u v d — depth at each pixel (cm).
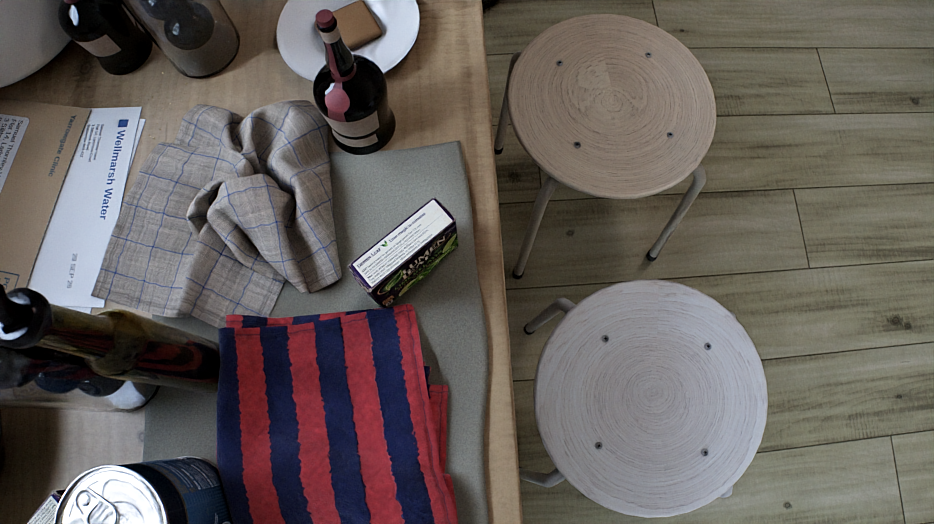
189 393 51.0
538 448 120.7
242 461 46.7
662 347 80.7
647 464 76.9
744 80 141.7
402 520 45.4
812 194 134.0
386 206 55.2
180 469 43.7
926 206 133.2
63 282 53.7
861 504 116.5
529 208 133.6
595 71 91.5
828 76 142.1
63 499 38.1
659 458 77.1
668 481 76.3
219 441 46.9
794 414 121.6
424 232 46.8
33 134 57.5
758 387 79.2
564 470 76.9
